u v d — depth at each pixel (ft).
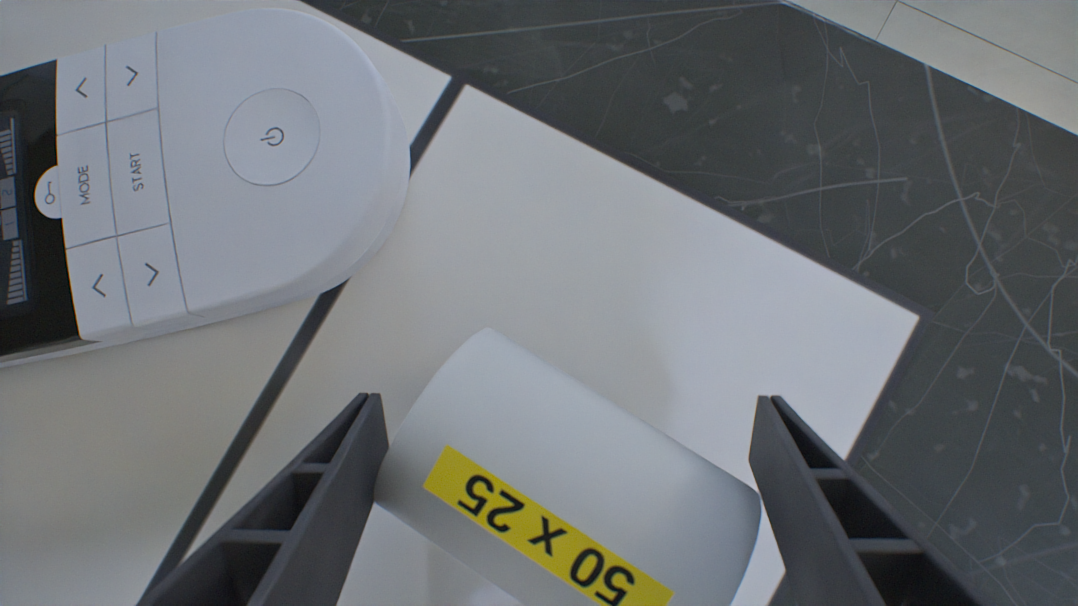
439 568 0.435
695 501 0.320
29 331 0.418
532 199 0.464
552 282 0.454
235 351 0.470
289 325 0.469
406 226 0.470
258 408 0.463
